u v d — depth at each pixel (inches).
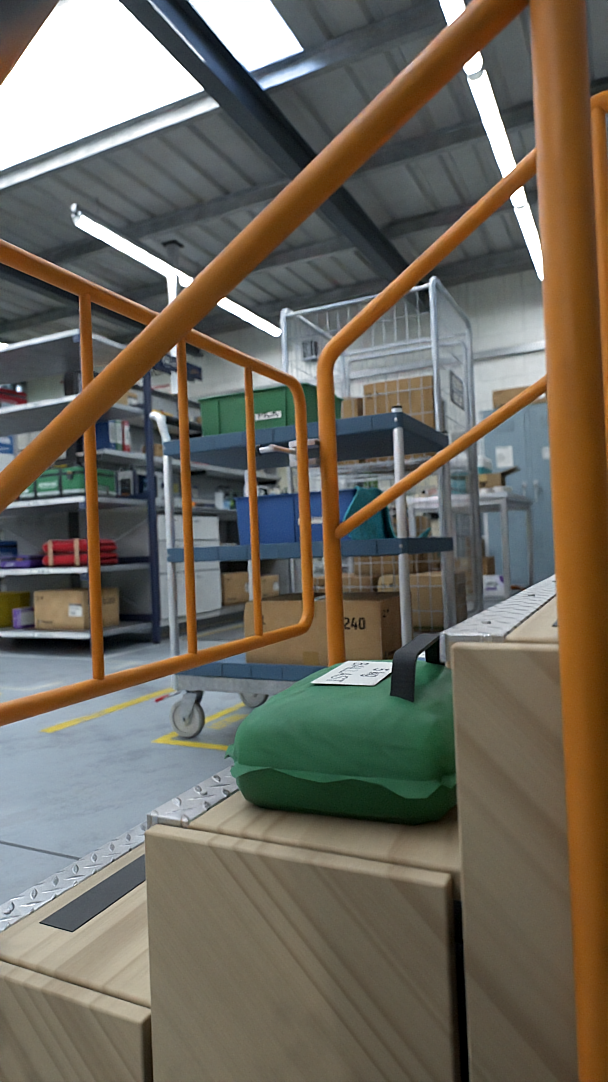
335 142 19.38
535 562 252.28
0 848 53.53
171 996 22.90
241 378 327.39
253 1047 21.52
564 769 17.27
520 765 17.94
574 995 17.39
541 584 38.49
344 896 20.14
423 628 111.62
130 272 269.71
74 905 31.19
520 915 17.96
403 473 69.60
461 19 17.79
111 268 266.03
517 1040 18.01
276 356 319.05
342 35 148.91
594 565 16.40
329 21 146.87
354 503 73.84
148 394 172.43
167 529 82.18
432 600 110.89
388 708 23.58
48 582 191.20
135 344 22.50
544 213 17.02
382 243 238.62
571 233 16.55
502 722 18.13
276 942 21.14
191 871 22.52
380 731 22.77
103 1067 24.21
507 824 18.09
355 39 149.78
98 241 239.39
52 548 163.68
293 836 22.07
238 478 261.20
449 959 18.85
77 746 81.52
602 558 16.46
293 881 20.87
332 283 290.23
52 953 27.55
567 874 17.44
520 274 271.08
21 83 160.85
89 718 95.26
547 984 17.67
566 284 16.58
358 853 20.82
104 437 185.85
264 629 80.14
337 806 22.99
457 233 55.94
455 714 18.69
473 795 18.47
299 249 254.49
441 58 18.09
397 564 118.11
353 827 22.59
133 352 22.55
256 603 51.90
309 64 154.66
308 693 25.71
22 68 155.31
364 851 20.81
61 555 163.51
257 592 51.91
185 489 44.19
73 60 153.47
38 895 32.19
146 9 121.24
